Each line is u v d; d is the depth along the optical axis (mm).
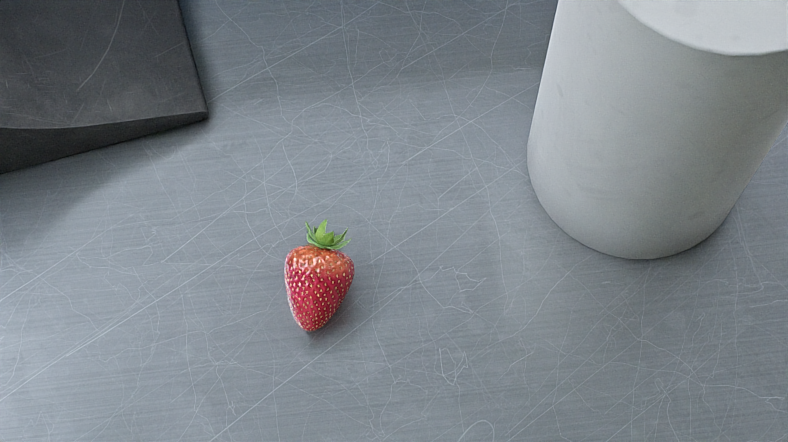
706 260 682
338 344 665
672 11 478
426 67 721
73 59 688
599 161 592
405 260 681
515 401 655
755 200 694
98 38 698
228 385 658
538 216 690
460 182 697
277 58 723
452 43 727
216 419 651
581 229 669
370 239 685
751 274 680
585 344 666
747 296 675
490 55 724
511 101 714
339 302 656
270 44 726
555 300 674
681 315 672
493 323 670
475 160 702
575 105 572
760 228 689
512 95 715
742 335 668
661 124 534
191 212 690
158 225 688
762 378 660
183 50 709
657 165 570
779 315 672
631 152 567
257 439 648
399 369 661
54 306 672
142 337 666
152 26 710
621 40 498
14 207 691
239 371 660
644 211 619
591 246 681
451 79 719
